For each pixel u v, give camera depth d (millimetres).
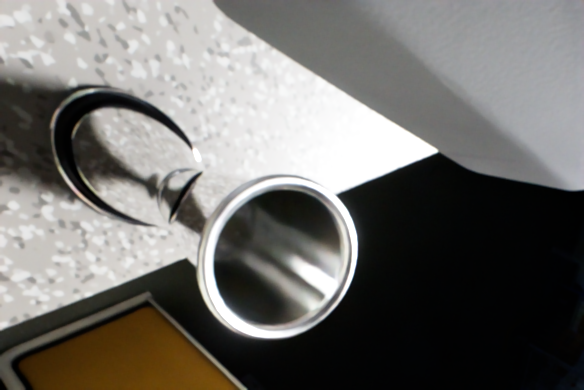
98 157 126
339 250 121
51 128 127
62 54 123
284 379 1493
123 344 876
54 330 870
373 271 1543
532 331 3459
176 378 814
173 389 795
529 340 3025
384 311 1733
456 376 2726
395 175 1364
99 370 825
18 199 132
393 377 2096
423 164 1434
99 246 153
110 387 796
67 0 119
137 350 865
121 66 133
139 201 127
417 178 1450
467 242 1932
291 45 54
